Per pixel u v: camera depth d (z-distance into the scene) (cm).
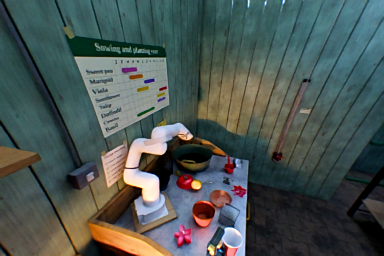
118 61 69.5
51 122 51.4
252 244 153.2
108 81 66.5
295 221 175.1
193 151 142.4
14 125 44.3
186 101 152.3
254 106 170.1
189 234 81.0
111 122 71.7
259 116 173.6
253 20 138.9
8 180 45.9
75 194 64.4
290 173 195.8
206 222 81.6
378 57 129.3
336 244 158.0
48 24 47.2
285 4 129.7
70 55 52.9
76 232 69.5
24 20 43.0
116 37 67.4
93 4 57.6
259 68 152.7
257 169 207.1
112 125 72.6
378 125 149.0
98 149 68.8
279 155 181.6
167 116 121.0
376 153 235.3
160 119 112.0
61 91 52.1
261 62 150.1
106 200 80.4
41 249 58.6
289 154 184.7
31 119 47.1
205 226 84.7
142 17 79.3
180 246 77.2
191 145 140.6
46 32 47.0
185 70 136.2
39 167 51.4
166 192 104.6
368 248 157.0
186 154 140.3
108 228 69.8
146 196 81.0
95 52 59.8
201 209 90.5
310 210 188.1
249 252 147.6
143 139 81.3
